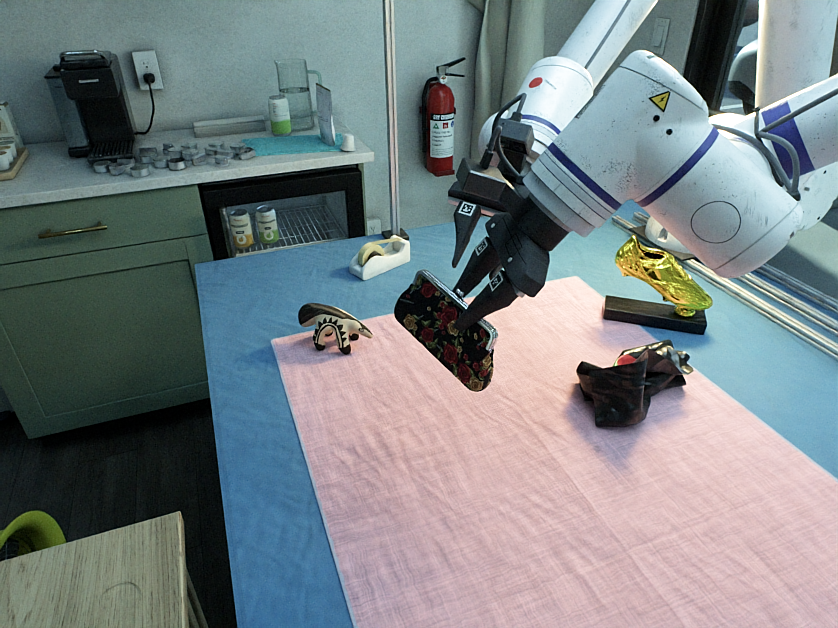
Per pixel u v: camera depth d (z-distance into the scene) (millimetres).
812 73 1039
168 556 771
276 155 1777
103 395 1916
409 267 1439
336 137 1920
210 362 1119
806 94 615
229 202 1737
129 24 1845
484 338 673
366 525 801
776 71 1057
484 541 777
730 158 551
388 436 944
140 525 813
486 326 668
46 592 730
